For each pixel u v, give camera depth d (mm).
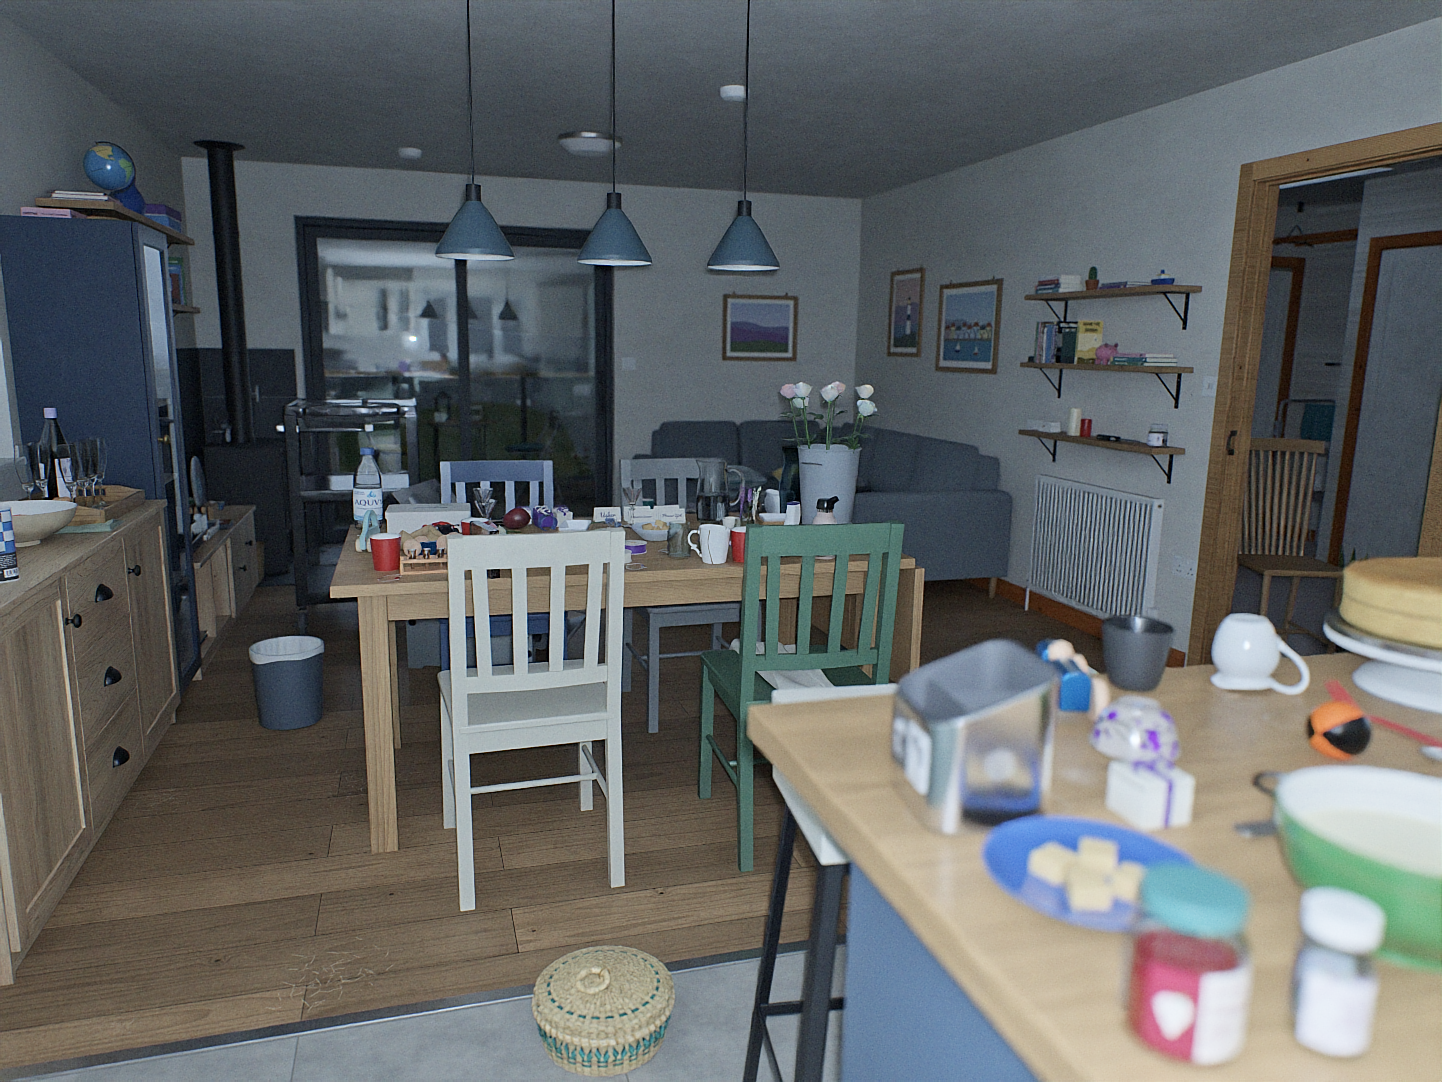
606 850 2752
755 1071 1825
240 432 5871
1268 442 4589
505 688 2407
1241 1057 643
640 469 3886
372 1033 2010
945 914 801
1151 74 3897
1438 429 3149
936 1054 880
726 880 2608
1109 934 777
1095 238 4821
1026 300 5380
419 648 4237
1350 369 6293
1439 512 3145
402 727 3605
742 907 2484
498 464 3758
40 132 3702
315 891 2524
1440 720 1248
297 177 6219
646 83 4157
